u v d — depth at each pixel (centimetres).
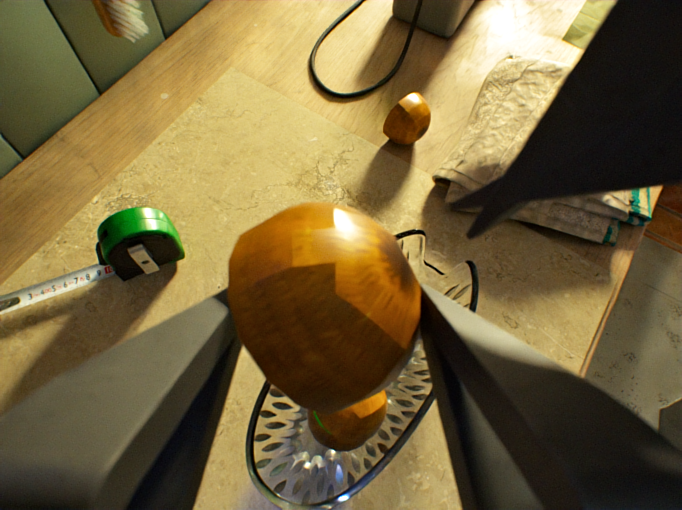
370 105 56.2
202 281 45.5
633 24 7.1
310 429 36.4
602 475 6.3
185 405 8.6
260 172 51.1
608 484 6.2
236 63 57.8
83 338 42.7
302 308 10.1
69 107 52.7
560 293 46.9
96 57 52.3
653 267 61.8
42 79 48.3
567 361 44.1
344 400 11.4
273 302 10.3
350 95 56.0
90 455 6.1
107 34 52.0
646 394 54.8
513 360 9.2
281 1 62.8
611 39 7.3
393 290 11.0
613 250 49.7
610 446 6.9
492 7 64.4
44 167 50.2
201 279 45.6
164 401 7.5
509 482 9.8
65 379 7.6
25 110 48.5
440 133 55.0
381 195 50.6
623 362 56.3
